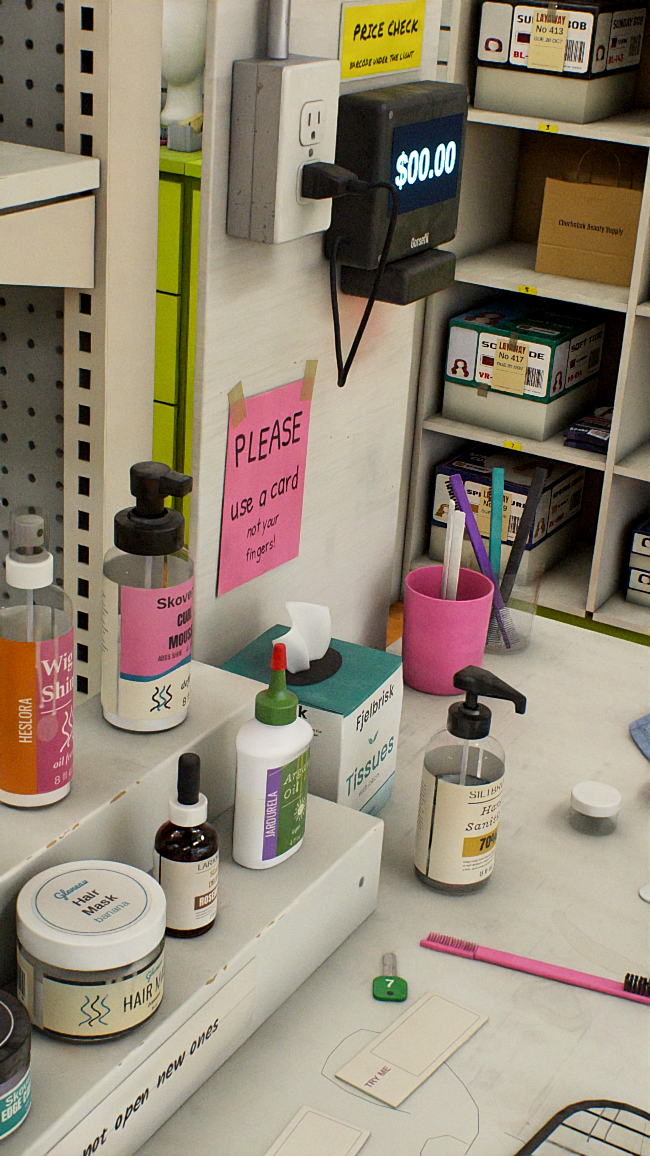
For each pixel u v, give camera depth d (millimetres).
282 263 1231
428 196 1309
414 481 3780
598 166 3742
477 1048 1068
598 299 3426
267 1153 967
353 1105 1012
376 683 1250
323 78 1131
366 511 1464
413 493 3791
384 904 1206
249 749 1070
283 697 1074
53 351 1185
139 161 1101
